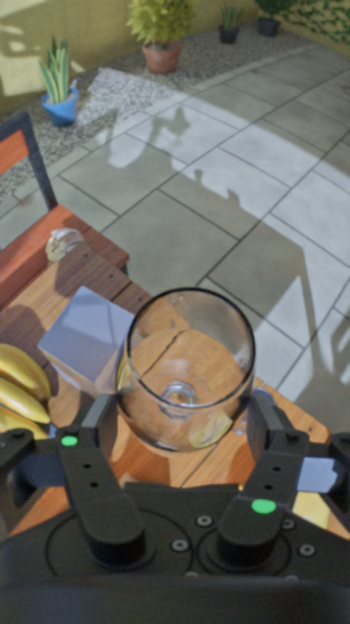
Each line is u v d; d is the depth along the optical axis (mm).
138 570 56
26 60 1887
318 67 2776
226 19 2634
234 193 1755
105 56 2432
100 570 55
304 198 1780
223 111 2138
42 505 452
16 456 95
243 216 1684
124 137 1940
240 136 2003
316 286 1525
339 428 1236
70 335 433
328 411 1268
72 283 634
